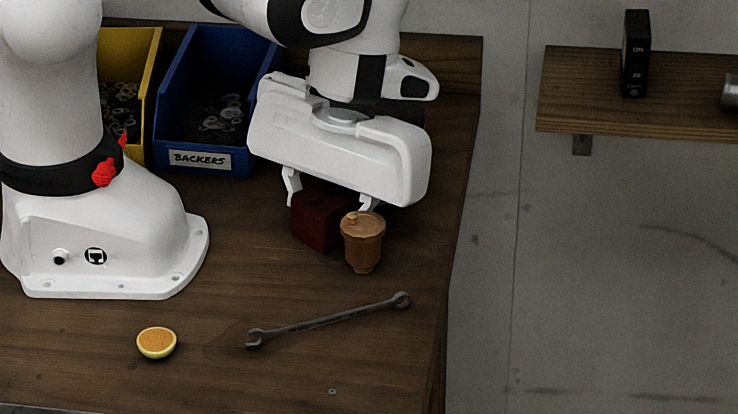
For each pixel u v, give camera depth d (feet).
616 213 7.016
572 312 7.380
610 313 7.337
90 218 5.844
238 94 6.749
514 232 7.190
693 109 6.192
